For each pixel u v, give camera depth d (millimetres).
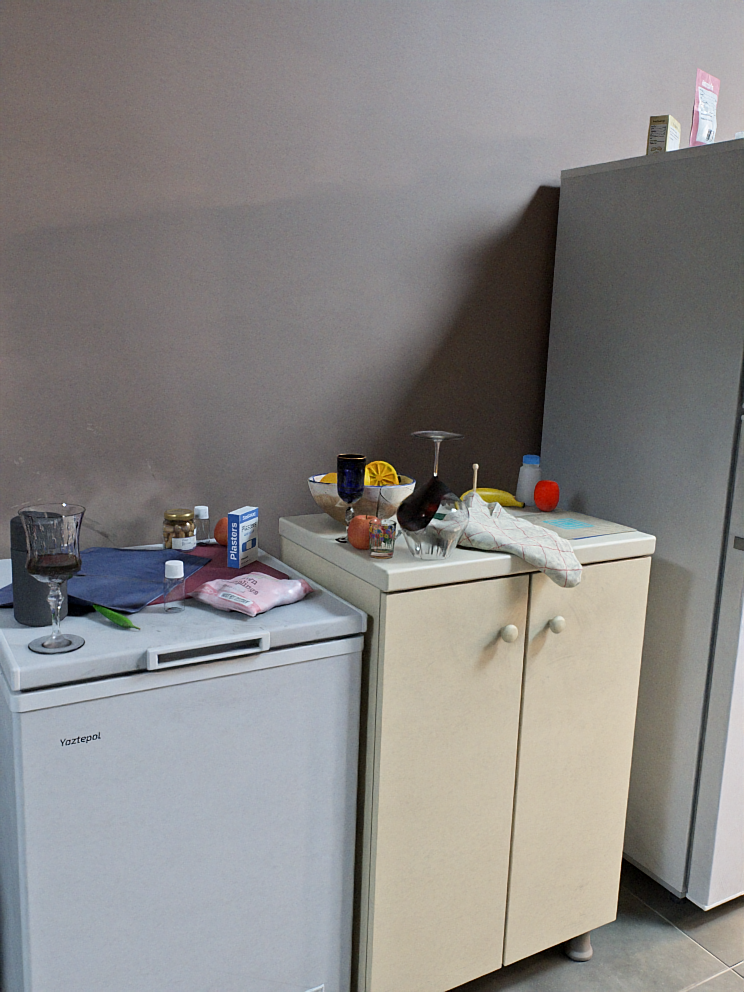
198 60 1785
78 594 1504
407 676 1502
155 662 1286
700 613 1953
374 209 2041
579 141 2298
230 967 1468
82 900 1314
